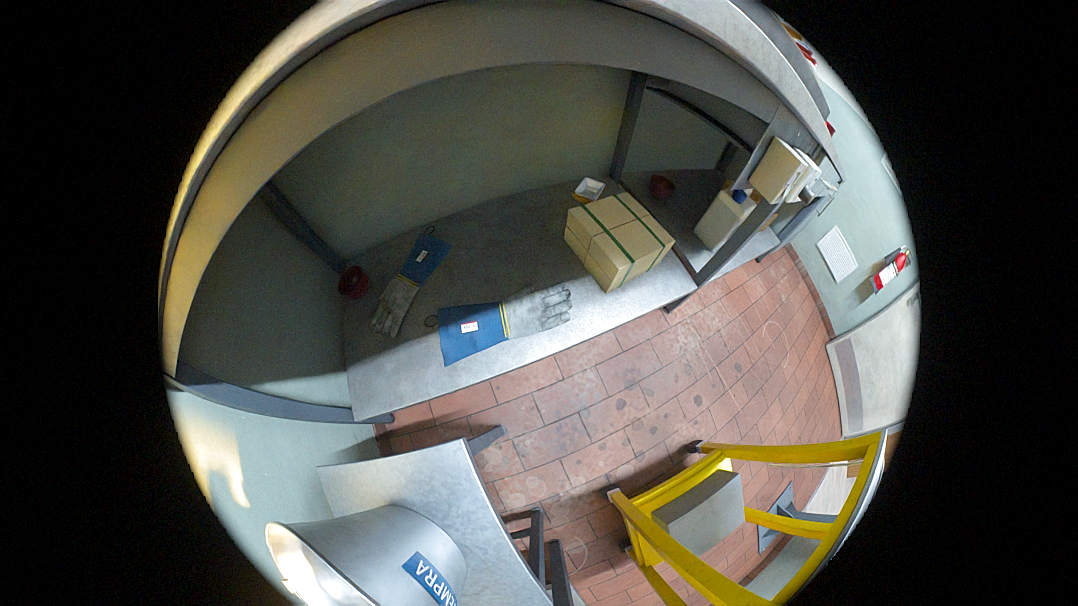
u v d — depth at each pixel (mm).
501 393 773
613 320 621
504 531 251
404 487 270
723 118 336
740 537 434
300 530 63
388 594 61
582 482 649
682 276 680
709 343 834
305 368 424
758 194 719
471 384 555
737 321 872
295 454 262
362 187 537
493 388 779
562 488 641
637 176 891
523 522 587
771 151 130
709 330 857
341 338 651
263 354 275
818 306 893
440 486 277
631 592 405
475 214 778
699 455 656
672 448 679
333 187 469
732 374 776
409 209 711
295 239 463
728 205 552
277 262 372
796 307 906
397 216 710
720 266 544
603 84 507
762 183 168
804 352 786
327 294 624
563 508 610
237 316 203
